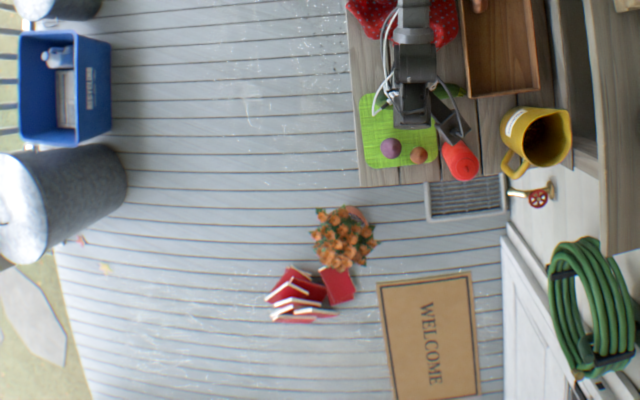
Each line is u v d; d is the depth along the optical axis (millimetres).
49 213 1147
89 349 1561
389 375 1550
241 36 1819
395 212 1688
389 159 884
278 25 1824
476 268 1638
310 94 1776
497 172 875
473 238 1661
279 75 1790
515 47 914
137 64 1808
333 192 1706
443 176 878
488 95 860
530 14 888
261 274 1648
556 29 872
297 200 1703
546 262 1194
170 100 1781
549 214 1189
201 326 1601
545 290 1139
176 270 1651
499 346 1567
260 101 1774
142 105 1777
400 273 1643
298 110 1765
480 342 1575
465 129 631
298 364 1568
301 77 1787
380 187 1707
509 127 814
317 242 1493
